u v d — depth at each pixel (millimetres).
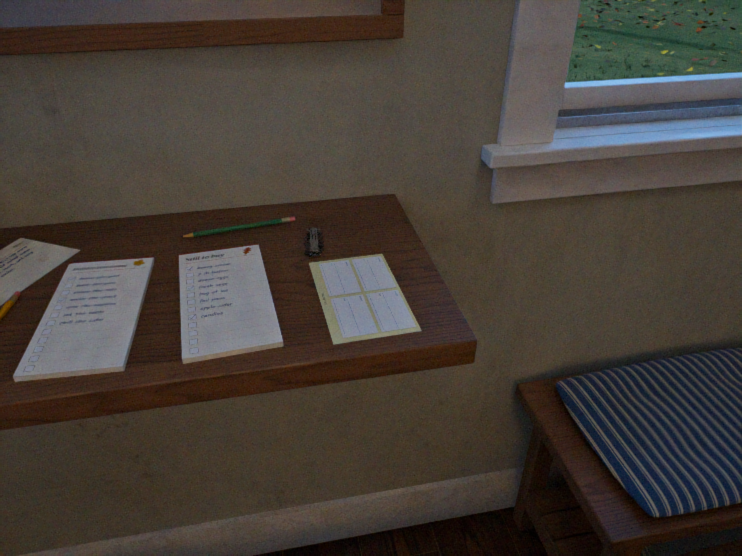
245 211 898
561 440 1104
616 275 1153
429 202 977
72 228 852
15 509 1170
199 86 804
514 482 1443
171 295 713
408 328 660
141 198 873
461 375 1219
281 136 865
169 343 639
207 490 1254
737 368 1206
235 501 1292
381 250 802
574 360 1265
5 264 769
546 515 1299
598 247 1105
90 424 1090
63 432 1087
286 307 694
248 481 1265
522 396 1209
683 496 956
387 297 708
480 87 886
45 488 1155
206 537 1317
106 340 632
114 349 619
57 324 655
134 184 860
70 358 608
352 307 691
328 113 860
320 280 739
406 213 980
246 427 1175
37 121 786
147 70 779
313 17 768
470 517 1474
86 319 662
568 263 1111
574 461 1063
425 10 809
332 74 831
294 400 1162
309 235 831
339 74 833
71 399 577
